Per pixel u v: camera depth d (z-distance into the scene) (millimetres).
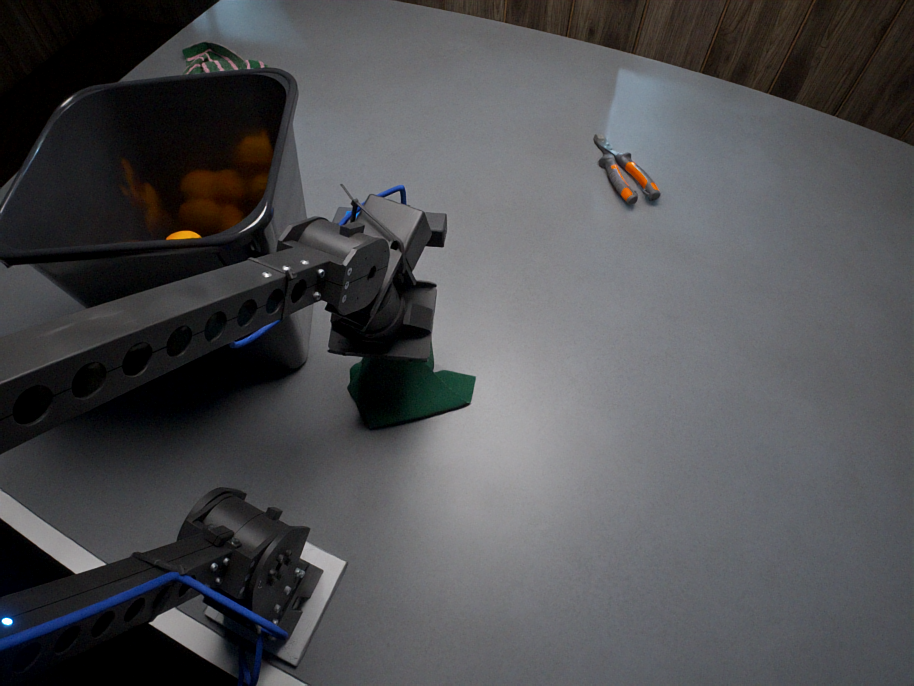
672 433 675
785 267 813
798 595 567
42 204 509
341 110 1014
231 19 1216
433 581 588
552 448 667
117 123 588
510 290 791
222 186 676
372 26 1177
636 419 685
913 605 550
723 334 750
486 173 918
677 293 787
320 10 1223
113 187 627
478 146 955
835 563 583
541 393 706
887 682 509
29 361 191
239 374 723
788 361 726
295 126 991
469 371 723
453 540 611
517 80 1061
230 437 676
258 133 617
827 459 651
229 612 500
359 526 619
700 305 776
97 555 596
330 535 614
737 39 1226
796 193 900
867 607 554
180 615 567
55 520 616
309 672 538
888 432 667
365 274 418
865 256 827
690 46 1291
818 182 917
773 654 536
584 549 604
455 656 547
